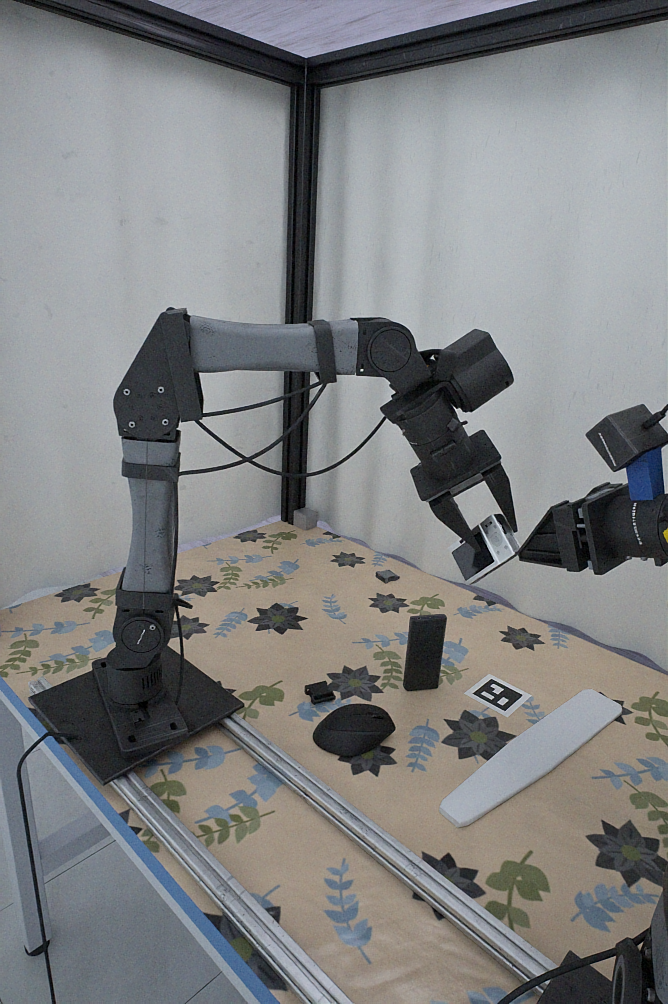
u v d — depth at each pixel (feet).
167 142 3.367
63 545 3.543
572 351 3.076
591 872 2.036
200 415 2.079
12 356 3.110
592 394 3.092
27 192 2.942
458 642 3.266
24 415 3.228
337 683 2.895
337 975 1.703
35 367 3.177
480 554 2.554
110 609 3.404
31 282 3.054
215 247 3.727
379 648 3.179
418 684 2.858
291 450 4.442
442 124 3.320
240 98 3.606
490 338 2.204
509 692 2.893
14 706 2.776
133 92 3.174
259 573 3.883
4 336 3.063
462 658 3.132
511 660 3.137
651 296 2.812
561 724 2.666
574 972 1.656
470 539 2.511
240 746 2.477
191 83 3.354
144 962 3.935
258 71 3.466
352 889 1.940
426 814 2.222
